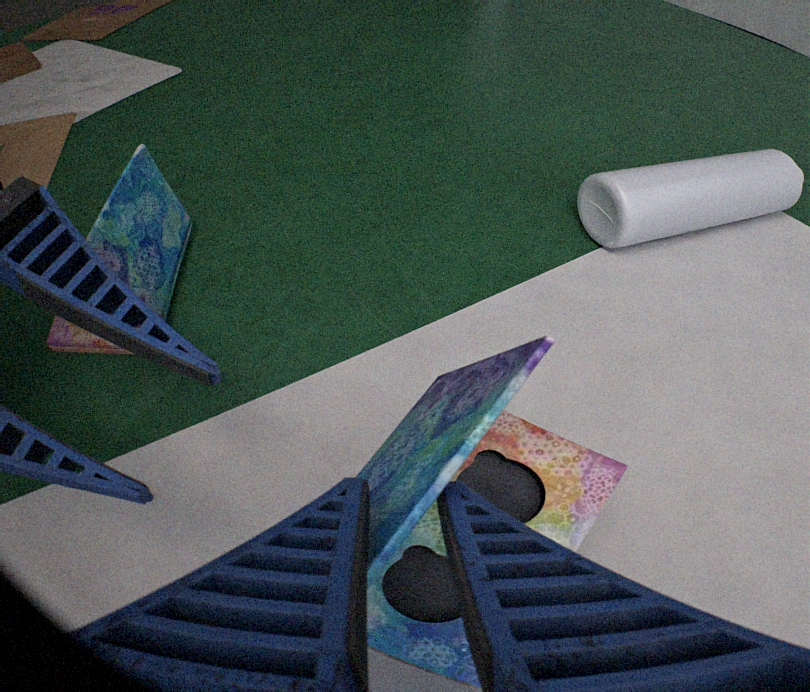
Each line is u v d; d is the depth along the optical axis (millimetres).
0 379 202
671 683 50
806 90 693
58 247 155
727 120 574
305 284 311
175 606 53
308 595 67
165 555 167
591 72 616
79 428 201
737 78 679
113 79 461
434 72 558
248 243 328
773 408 296
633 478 250
